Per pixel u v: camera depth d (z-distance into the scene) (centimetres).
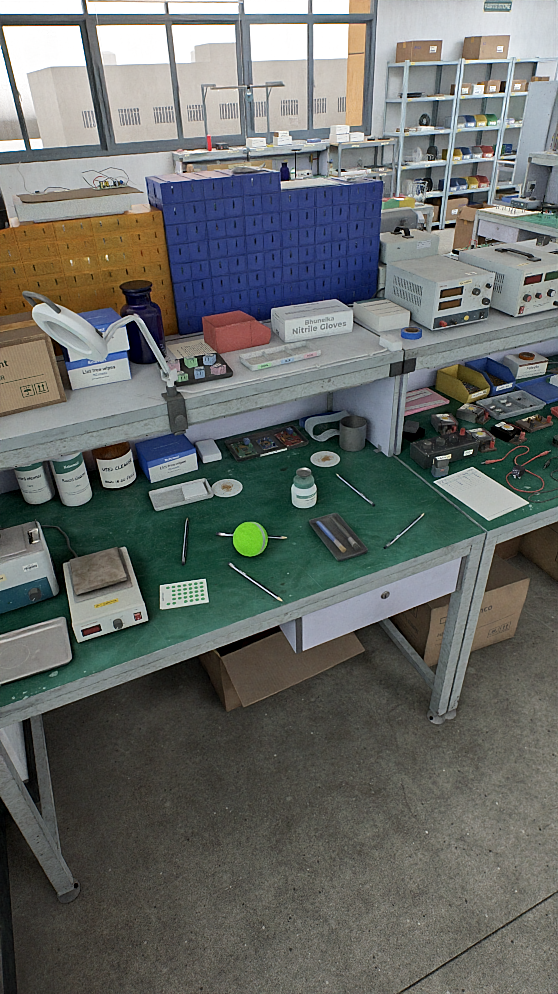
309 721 195.7
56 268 159.0
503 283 177.2
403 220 212.6
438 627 200.2
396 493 163.8
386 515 155.8
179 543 149.2
